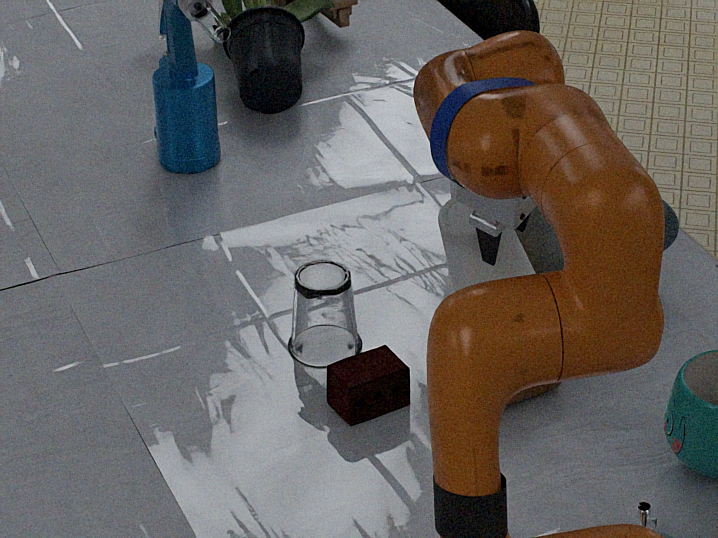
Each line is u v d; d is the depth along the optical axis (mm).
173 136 2251
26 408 1866
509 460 1780
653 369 1905
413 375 1905
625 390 1875
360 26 2649
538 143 1249
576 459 1779
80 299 2039
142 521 1710
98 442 1816
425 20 2663
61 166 2306
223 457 1792
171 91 2213
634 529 1273
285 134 2367
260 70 2351
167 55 2260
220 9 2712
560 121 1252
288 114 2415
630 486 1741
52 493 1747
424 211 2192
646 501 1721
